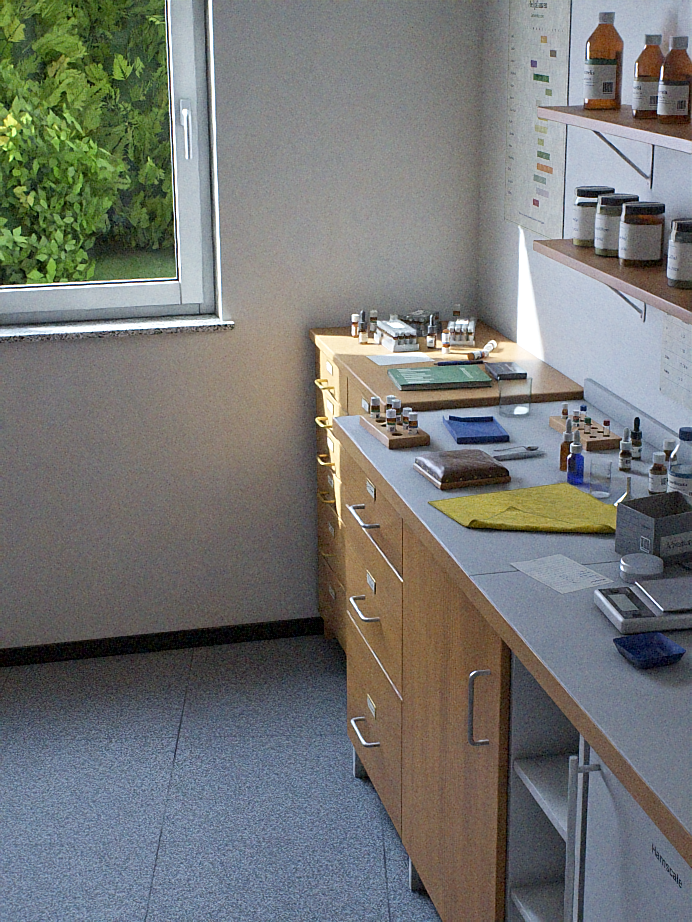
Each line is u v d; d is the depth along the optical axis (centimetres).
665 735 203.5
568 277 372.2
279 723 404.5
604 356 354.2
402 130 422.4
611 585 253.3
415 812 313.8
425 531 281.4
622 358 344.3
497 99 412.4
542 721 255.6
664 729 205.1
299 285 428.0
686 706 211.5
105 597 440.8
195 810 362.8
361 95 417.1
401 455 322.6
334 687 424.7
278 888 331.7
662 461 294.8
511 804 258.8
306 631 457.2
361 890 330.8
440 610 284.3
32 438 422.8
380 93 418.1
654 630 234.0
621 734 203.8
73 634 441.8
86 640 442.4
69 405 422.6
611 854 216.0
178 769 381.5
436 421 346.9
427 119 423.1
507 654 251.7
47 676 432.8
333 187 422.4
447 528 279.9
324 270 428.5
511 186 405.4
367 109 418.5
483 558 265.4
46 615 438.3
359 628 353.5
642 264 302.7
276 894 329.5
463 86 422.9
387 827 355.0
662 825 187.4
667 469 303.7
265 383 433.8
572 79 360.6
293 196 420.6
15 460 423.5
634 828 207.2
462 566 262.0
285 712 410.5
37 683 428.5
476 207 433.5
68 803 366.4
